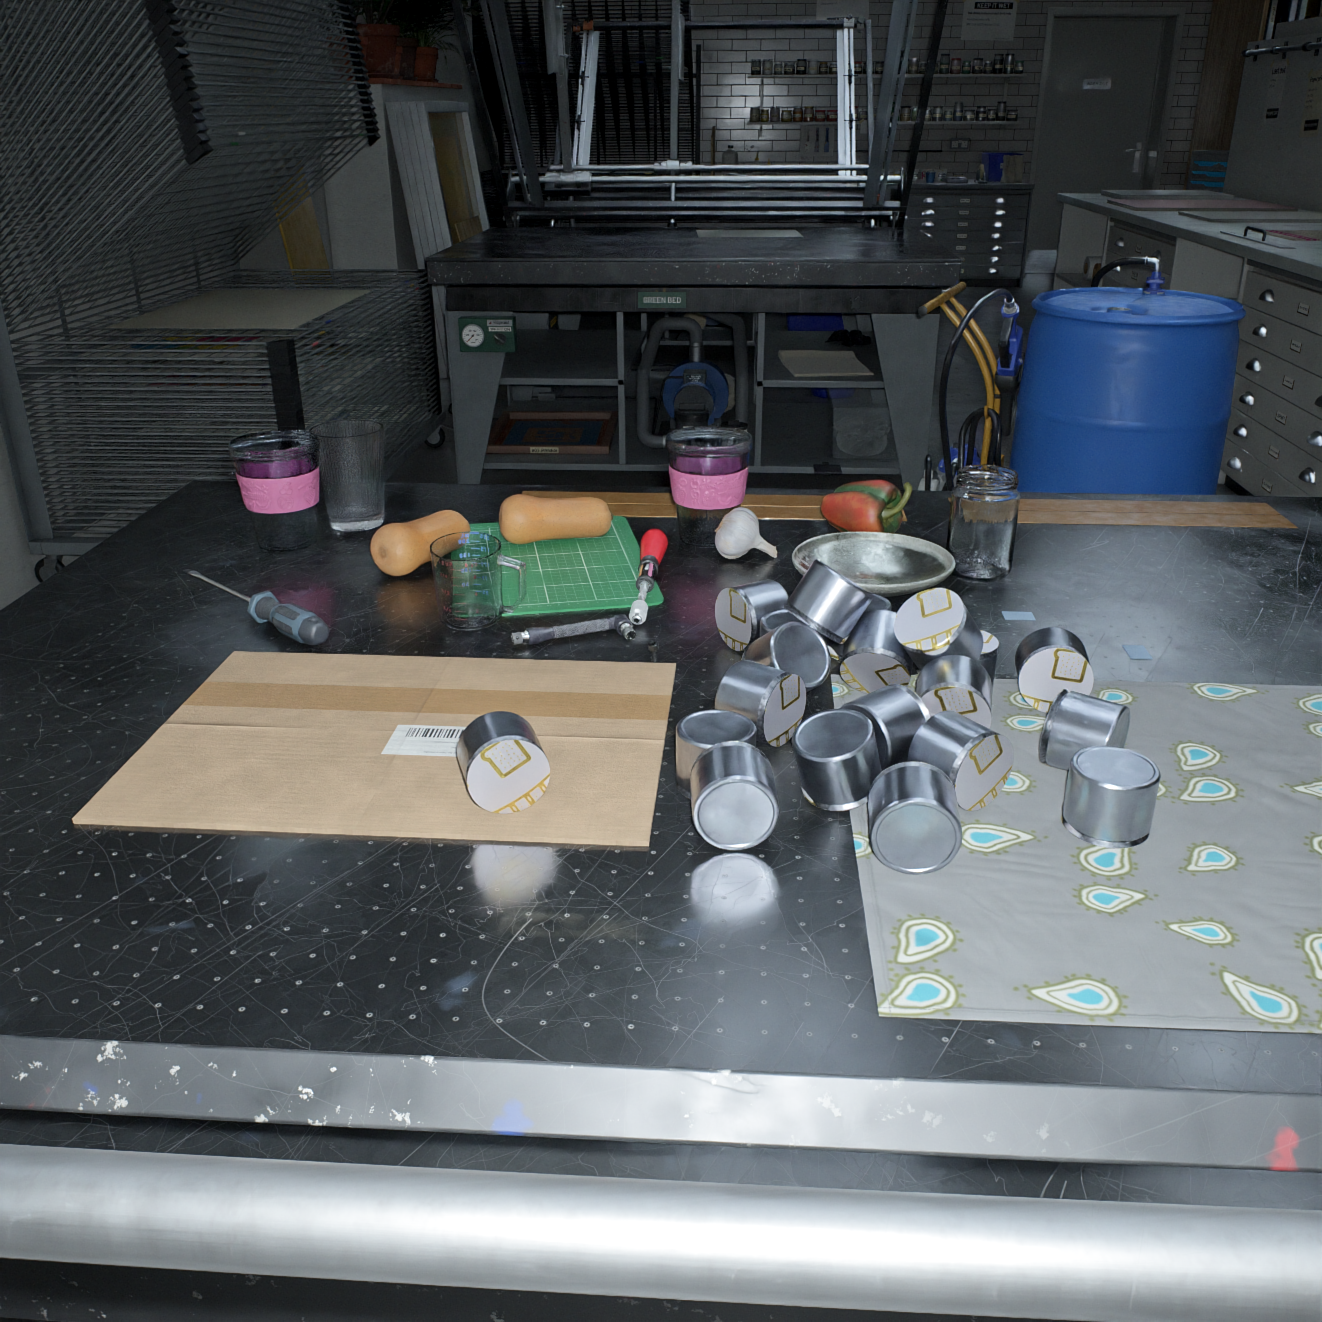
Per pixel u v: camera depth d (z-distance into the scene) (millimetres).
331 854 836
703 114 10051
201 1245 326
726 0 9688
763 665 974
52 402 3526
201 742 976
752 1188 332
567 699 1044
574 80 9288
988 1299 313
